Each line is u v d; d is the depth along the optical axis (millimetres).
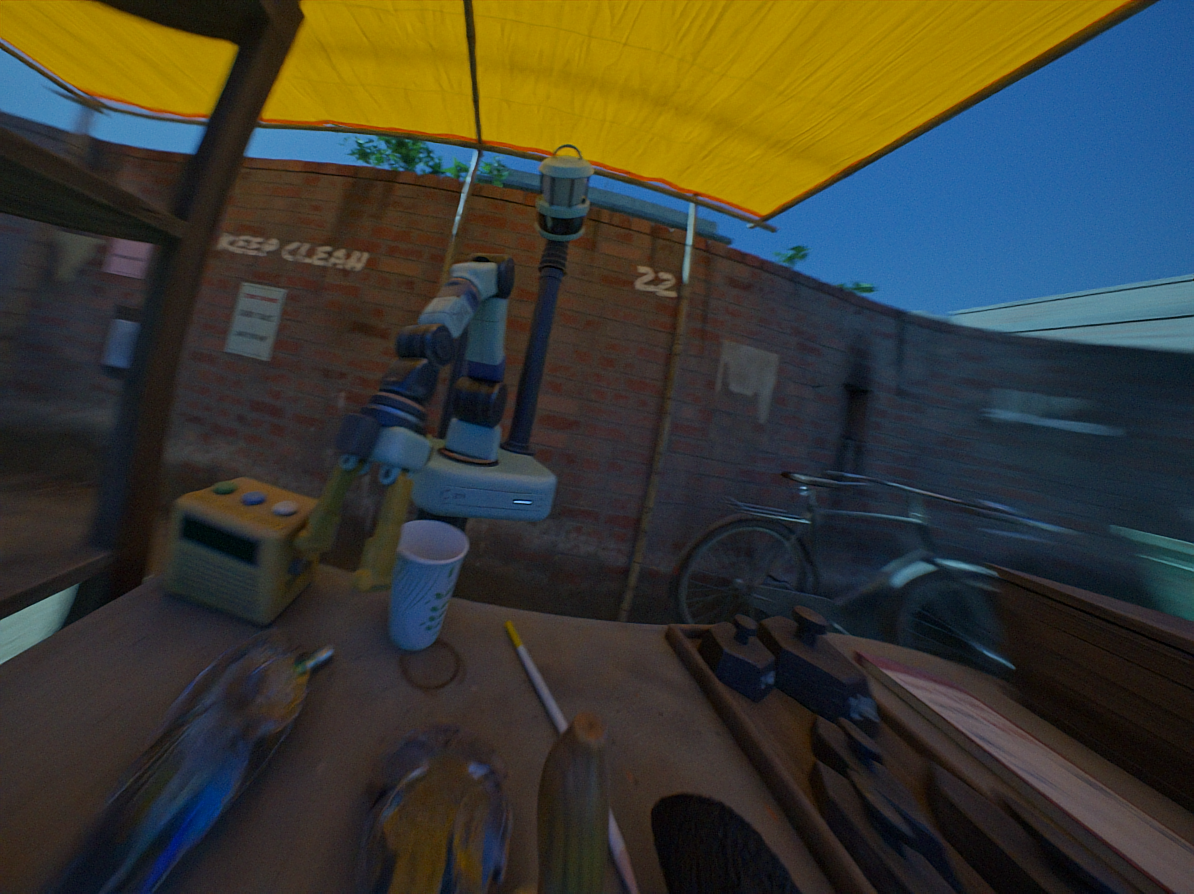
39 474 1330
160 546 1100
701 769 178
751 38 669
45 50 1241
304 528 270
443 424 634
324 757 150
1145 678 285
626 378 1446
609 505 1408
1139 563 1442
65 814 129
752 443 1439
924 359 1495
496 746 177
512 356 1441
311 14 812
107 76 1254
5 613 189
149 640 186
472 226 1479
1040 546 1437
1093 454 1478
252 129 289
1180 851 234
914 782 203
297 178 1478
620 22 721
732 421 1446
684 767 178
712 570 1397
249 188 1471
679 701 230
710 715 217
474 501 433
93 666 169
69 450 1355
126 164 1470
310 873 119
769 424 1448
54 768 139
